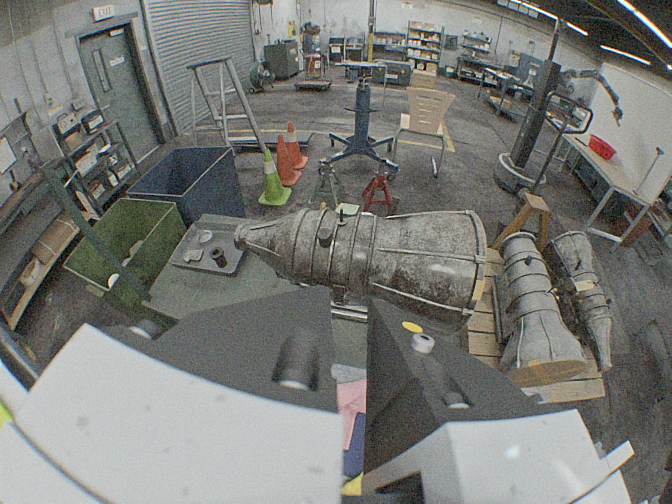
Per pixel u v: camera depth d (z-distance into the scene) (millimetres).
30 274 1168
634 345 1057
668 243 1876
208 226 1107
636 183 1325
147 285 1007
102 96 1912
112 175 2051
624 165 1475
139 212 1249
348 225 666
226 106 4225
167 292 892
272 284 931
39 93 993
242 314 53
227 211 1652
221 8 3021
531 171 2124
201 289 909
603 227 1992
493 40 5563
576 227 1958
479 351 1135
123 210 1239
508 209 2080
